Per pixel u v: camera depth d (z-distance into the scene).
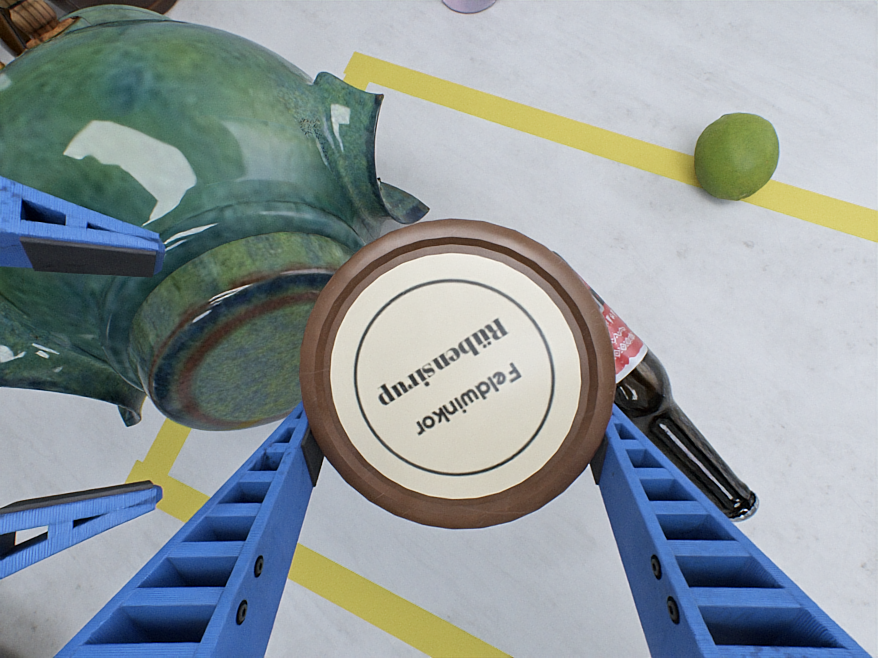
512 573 0.343
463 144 0.422
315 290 0.215
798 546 0.326
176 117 0.201
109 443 0.401
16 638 0.376
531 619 0.336
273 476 0.115
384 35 0.457
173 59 0.206
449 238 0.120
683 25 0.421
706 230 0.380
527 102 0.423
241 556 0.096
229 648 0.087
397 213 0.302
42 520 0.080
